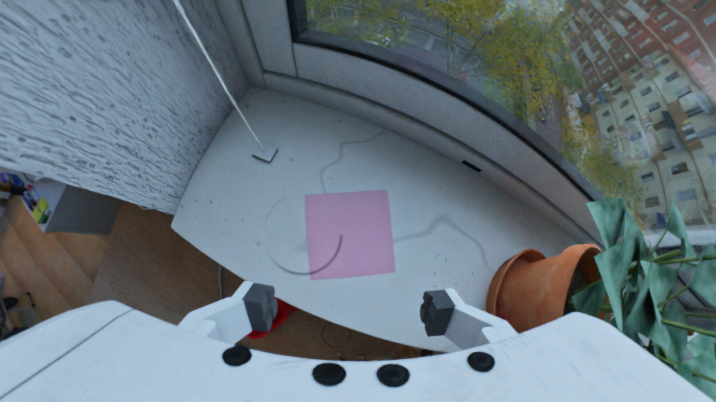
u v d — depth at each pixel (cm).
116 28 5.0
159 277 35.7
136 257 35.4
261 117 20.4
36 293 62.7
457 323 7.5
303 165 19.8
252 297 7.5
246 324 7.2
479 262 19.7
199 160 18.7
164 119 11.8
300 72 17.4
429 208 20.3
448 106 15.2
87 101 5.4
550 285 11.1
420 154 21.5
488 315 6.8
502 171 19.1
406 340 17.2
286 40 13.6
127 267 34.1
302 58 15.5
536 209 21.4
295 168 19.6
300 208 18.9
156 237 37.8
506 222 21.1
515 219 21.4
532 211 22.1
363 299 17.8
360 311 17.5
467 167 21.4
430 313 8.3
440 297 8.5
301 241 18.3
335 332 39.7
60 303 67.8
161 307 34.0
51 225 28.0
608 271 5.6
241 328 6.9
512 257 18.5
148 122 10.3
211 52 12.9
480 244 20.2
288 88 20.0
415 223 19.8
